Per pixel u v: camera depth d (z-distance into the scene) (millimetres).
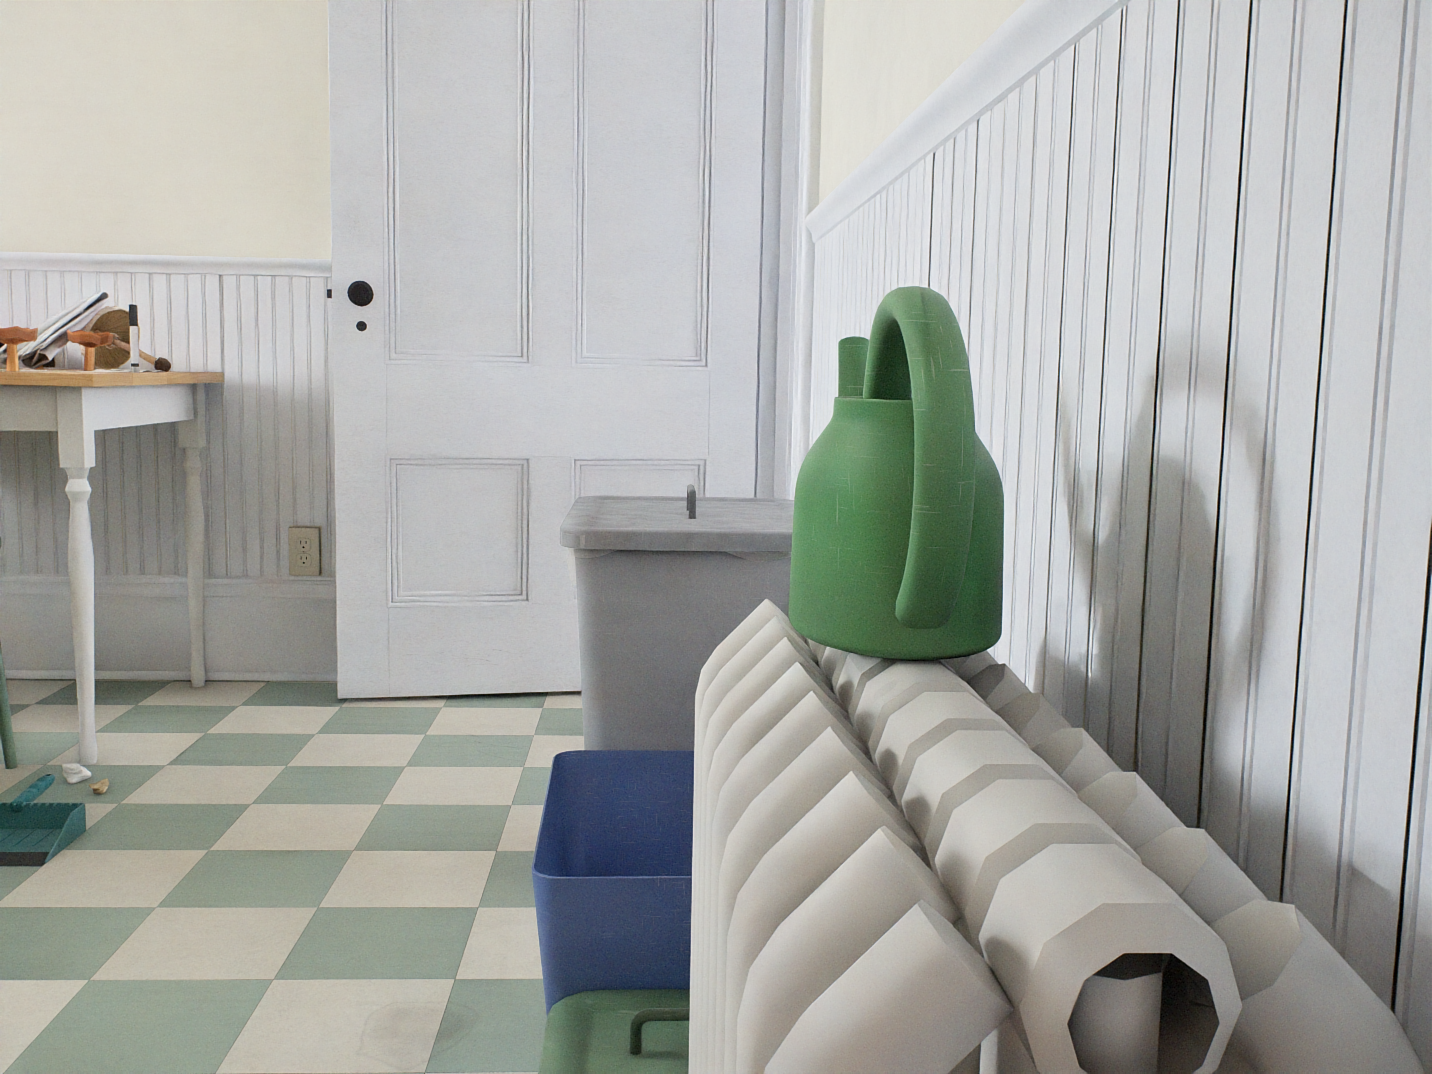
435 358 3023
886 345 703
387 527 3040
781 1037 420
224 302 3191
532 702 3116
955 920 421
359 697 3074
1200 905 419
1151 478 690
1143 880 365
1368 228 475
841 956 417
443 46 2956
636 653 1598
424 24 2942
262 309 3197
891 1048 355
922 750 531
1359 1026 363
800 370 2142
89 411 2512
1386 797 458
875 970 365
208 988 1668
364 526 3031
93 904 1917
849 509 638
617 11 3029
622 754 1580
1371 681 468
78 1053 1506
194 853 2122
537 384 3078
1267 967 363
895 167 1384
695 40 3075
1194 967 343
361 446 3008
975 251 1057
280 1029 1569
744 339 3172
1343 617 488
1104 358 764
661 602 1589
